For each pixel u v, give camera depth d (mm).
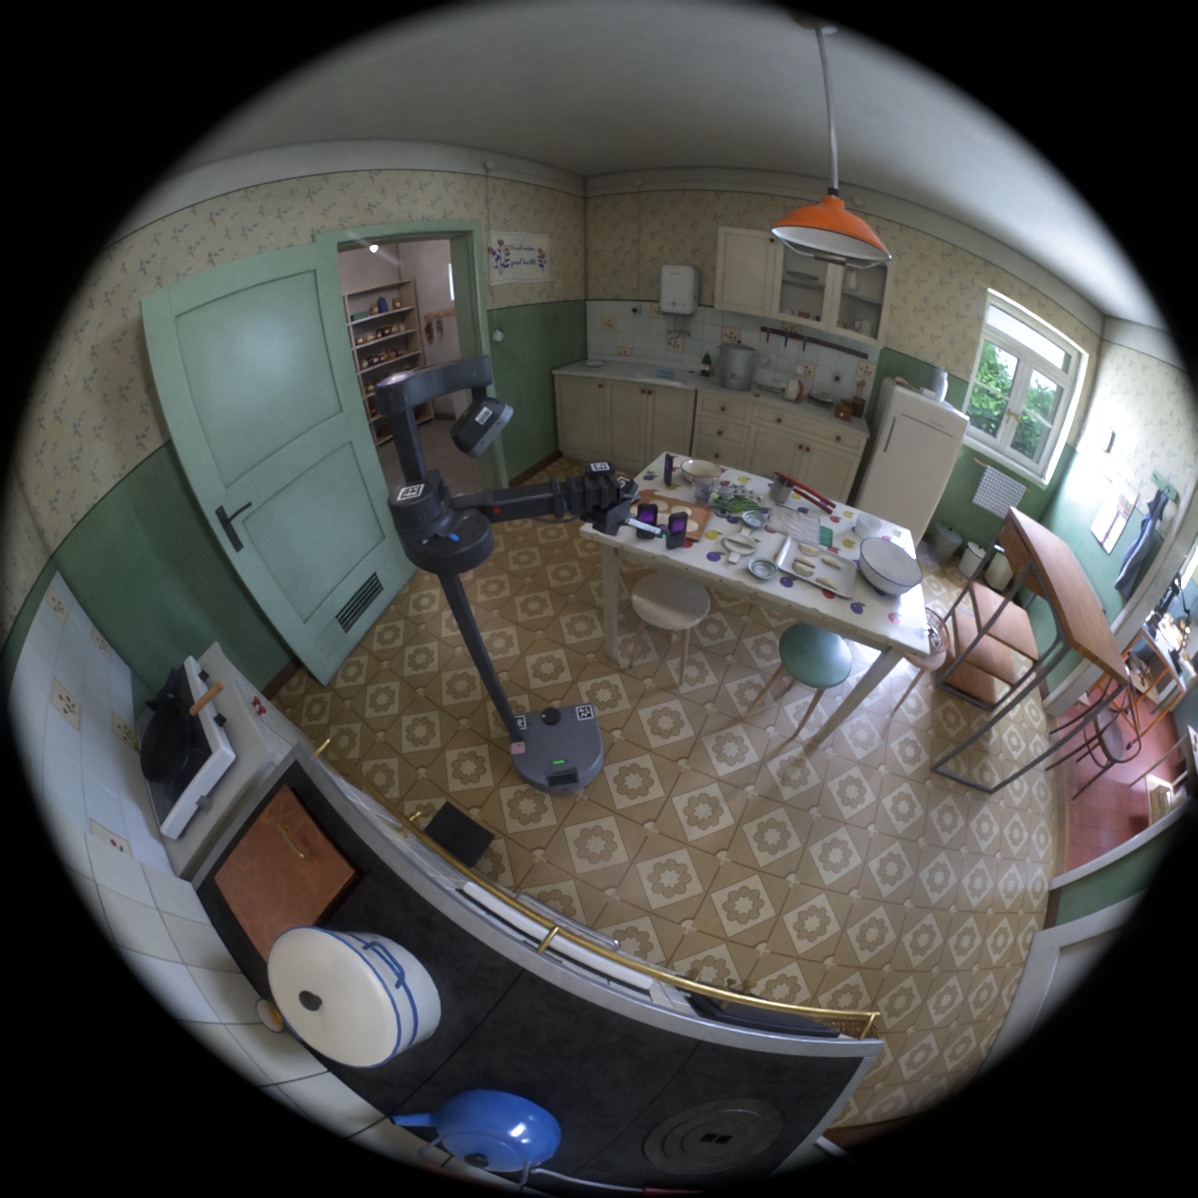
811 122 585
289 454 1180
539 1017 299
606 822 1265
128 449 515
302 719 1471
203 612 1074
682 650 1567
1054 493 1550
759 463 2540
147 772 353
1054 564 864
